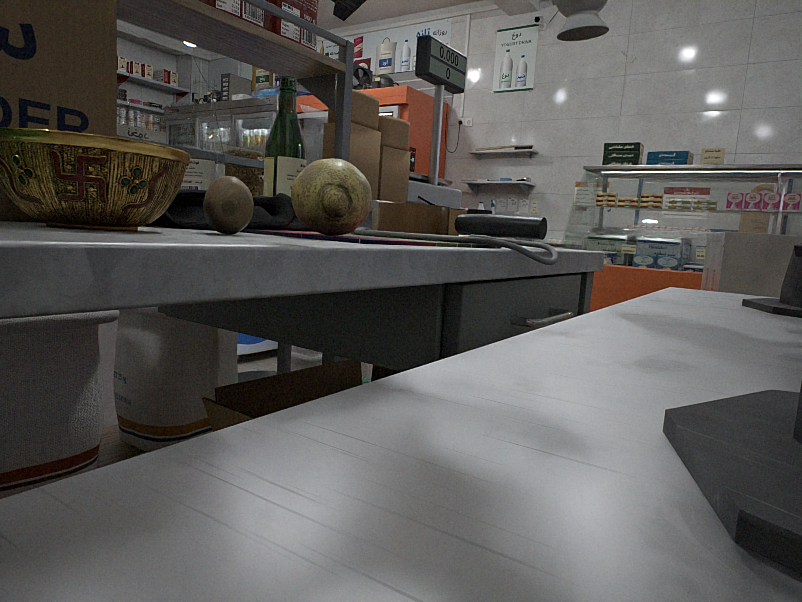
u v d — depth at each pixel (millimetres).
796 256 711
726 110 4378
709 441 190
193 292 277
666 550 137
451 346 544
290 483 159
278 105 6027
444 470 174
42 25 439
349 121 1246
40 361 1014
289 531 134
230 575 116
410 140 5214
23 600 105
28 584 109
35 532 127
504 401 251
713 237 1924
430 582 118
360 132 1324
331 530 136
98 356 1124
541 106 5203
